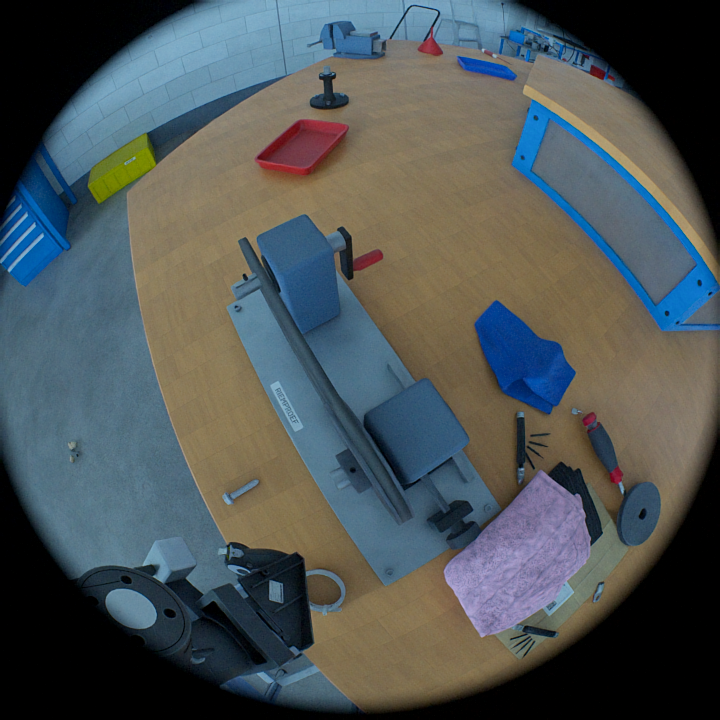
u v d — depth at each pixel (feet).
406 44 3.702
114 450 4.003
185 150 2.338
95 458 3.920
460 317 1.570
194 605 0.531
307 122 2.254
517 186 2.008
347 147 2.180
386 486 0.742
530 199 1.953
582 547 0.958
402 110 2.464
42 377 4.498
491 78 3.068
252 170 2.102
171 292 1.676
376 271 1.688
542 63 1.868
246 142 2.291
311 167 1.981
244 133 2.367
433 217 1.850
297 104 2.571
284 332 1.314
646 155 1.225
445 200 1.917
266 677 2.298
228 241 1.810
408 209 1.878
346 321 1.534
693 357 1.421
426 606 1.022
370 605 1.036
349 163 2.087
